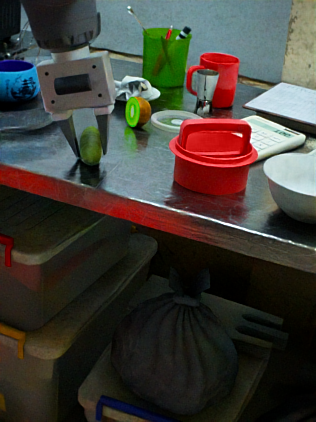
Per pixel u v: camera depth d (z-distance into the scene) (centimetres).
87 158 111.6
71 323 140.2
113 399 129.6
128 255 165.1
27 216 137.5
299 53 155.1
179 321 123.0
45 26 104.6
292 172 110.6
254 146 124.9
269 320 153.3
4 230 132.4
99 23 109.5
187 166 109.7
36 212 139.3
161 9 176.9
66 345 135.4
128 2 179.7
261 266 180.7
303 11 150.8
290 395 164.5
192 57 178.7
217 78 137.8
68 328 138.7
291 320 183.2
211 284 203.8
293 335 184.7
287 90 152.5
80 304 146.6
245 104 141.7
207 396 124.3
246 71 174.2
